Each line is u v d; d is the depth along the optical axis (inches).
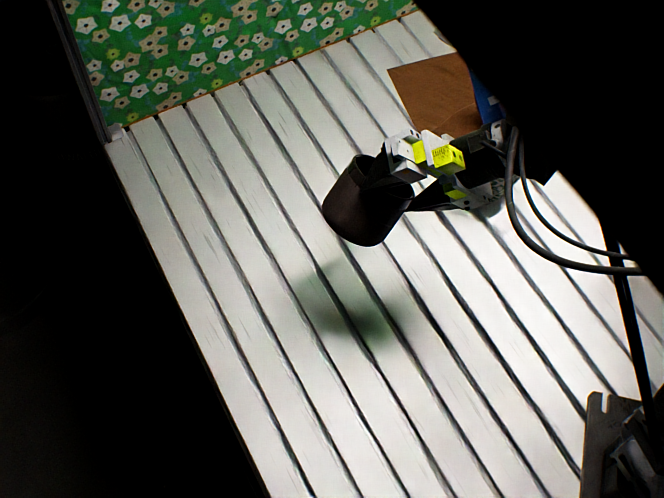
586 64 2.80
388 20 54.09
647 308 42.18
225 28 47.92
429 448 39.01
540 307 42.59
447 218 45.86
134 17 44.15
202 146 49.55
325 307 43.34
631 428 32.40
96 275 82.60
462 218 45.78
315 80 51.84
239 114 50.72
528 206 45.94
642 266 2.97
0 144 67.03
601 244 44.37
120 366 77.16
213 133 50.03
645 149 2.69
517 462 38.38
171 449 72.61
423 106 50.16
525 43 3.30
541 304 42.68
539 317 42.30
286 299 43.73
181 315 44.10
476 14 3.41
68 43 42.71
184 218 46.86
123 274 82.49
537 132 3.28
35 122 68.60
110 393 75.77
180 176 48.45
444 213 46.03
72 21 42.46
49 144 70.92
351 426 39.82
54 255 80.20
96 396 75.68
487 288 43.37
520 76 3.25
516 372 40.78
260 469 38.95
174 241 46.07
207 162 48.89
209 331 42.99
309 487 38.82
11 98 67.66
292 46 51.85
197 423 73.77
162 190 47.99
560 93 3.15
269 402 40.72
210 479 70.99
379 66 52.17
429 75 51.46
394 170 32.75
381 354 41.74
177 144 49.74
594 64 2.76
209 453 72.23
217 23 47.31
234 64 50.74
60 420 74.62
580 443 38.66
